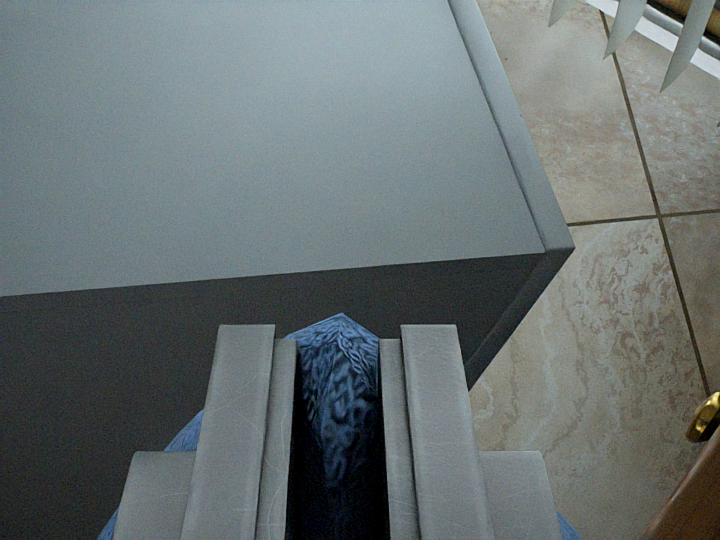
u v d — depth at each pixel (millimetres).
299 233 688
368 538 129
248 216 685
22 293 628
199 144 701
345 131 733
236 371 119
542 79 1710
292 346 127
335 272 685
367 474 124
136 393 743
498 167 748
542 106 1689
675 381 1510
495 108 769
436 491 102
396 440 111
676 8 1745
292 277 678
